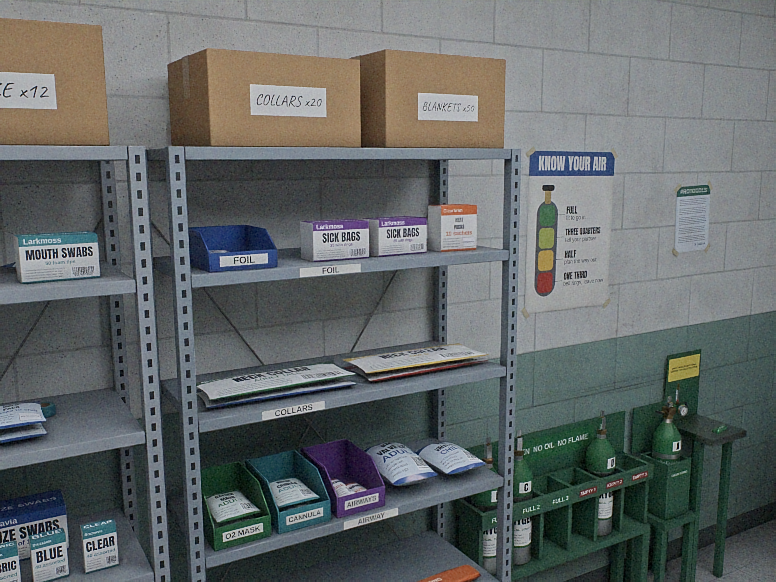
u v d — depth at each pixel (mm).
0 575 1651
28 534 1802
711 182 3197
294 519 1945
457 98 2037
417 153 1953
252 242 1950
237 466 2098
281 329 2282
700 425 3193
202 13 2029
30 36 1499
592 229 2880
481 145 2102
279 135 1794
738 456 3587
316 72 1822
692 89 3054
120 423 1745
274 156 1757
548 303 2818
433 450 2314
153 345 1675
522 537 2705
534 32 2606
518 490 2672
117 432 1687
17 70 1497
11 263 1761
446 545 2557
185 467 1755
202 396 1905
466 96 2051
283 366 2228
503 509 2292
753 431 3619
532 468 2864
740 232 3347
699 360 3294
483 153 2060
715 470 3510
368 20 2280
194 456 1761
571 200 2803
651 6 2871
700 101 3089
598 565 3183
